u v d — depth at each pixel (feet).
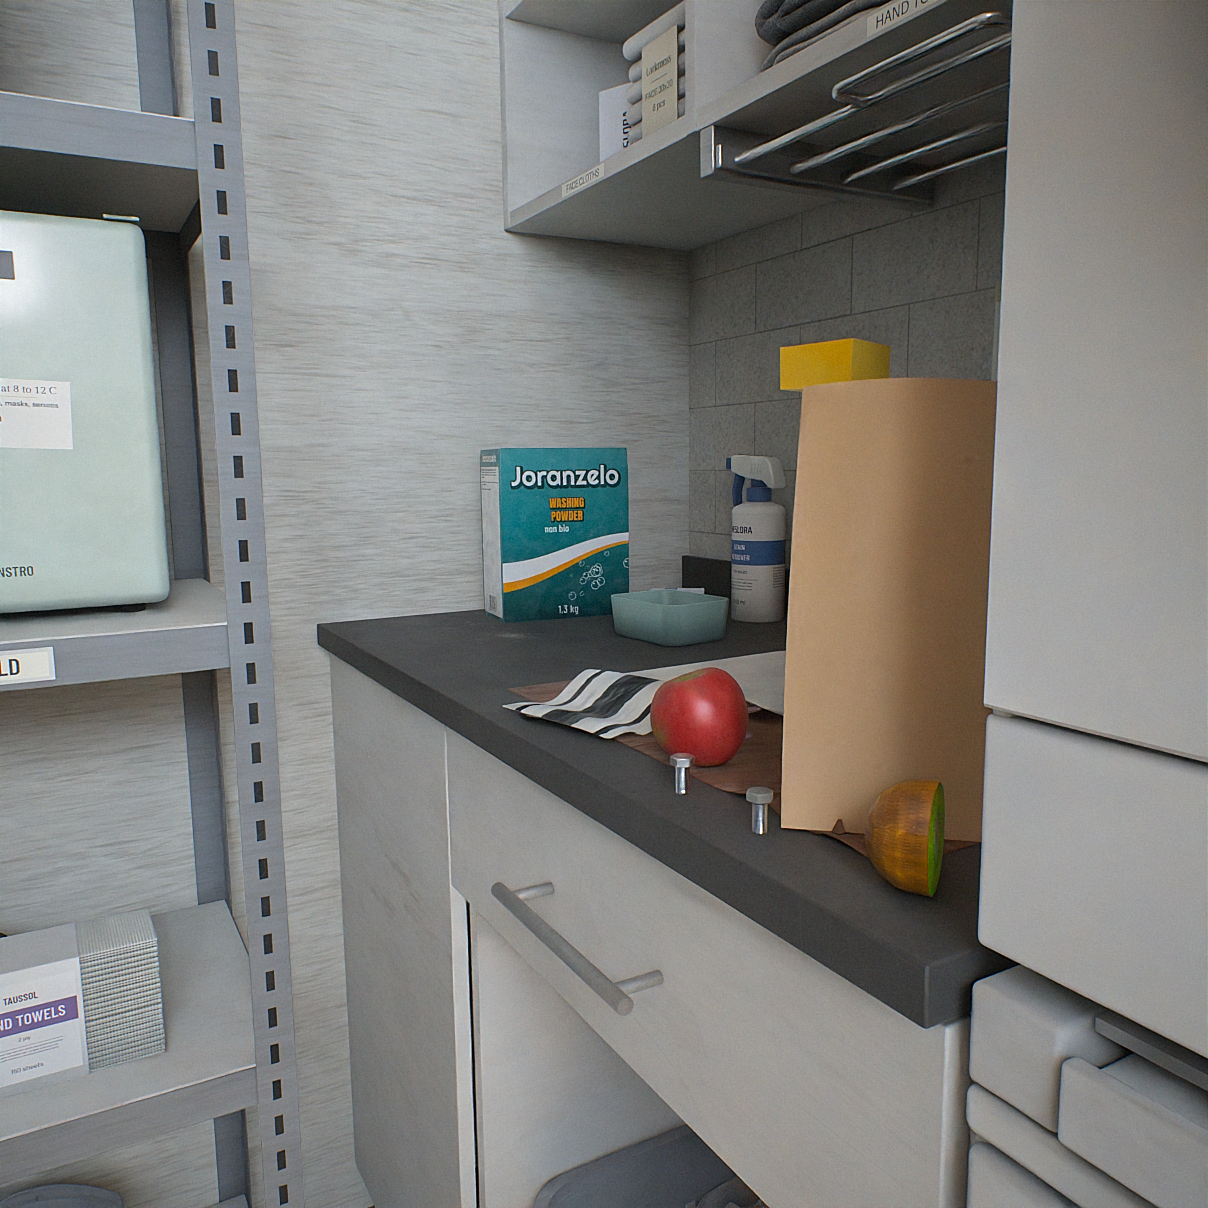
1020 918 1.305
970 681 1.793
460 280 4.628
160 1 3.890
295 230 4.246
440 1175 3.632
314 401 4.365
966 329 3.706
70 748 4.045
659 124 3.734
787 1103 1.767
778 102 3.065
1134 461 1.113
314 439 4.383
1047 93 1.171
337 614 4.521
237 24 4.047
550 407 4.927
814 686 1.855
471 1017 5.095
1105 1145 1.190
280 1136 3.227
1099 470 1.151
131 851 4.203
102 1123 2.961
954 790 1.813
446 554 4.746
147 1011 3.210
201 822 4.314
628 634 3.974
